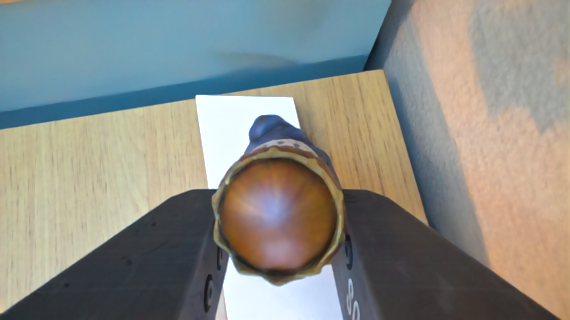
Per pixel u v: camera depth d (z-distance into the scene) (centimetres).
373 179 28.1
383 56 36.0
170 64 28.9
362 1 25.4
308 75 34.9
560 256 17.0
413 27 28.3
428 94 27.7
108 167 28.6
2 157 28.9
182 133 29.4
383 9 26.8
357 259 6.9
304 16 25.9
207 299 7.3
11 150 29.0
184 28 24.9
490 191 21.8
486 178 22.0
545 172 17.1
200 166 28.5
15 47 23.7
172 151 28.9
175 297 5.8
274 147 8.0
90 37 24.1
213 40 26.8
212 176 22.2
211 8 23.4
